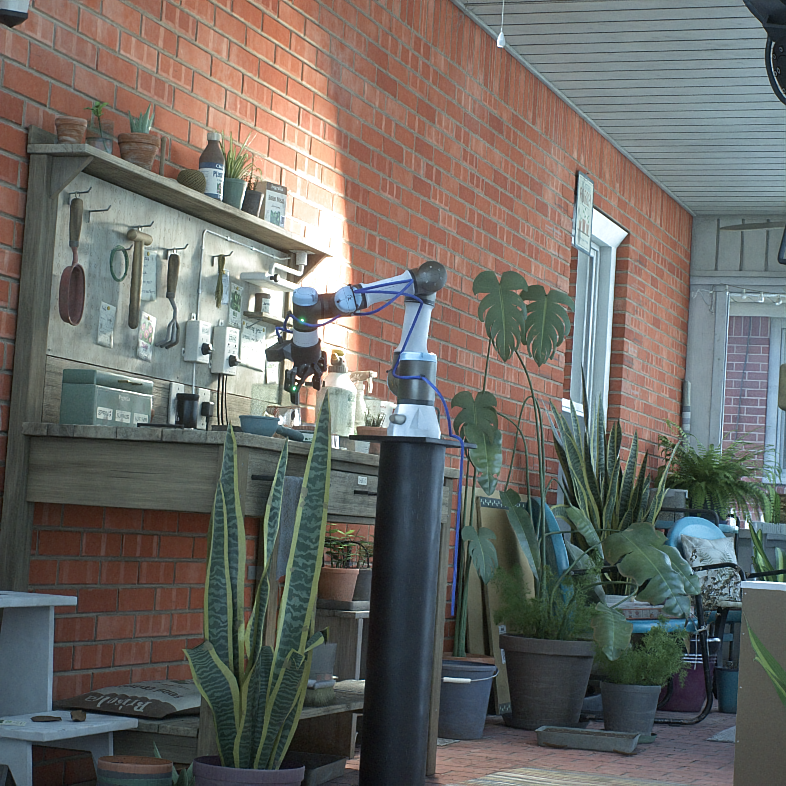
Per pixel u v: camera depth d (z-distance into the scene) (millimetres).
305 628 3817
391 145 6727
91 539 4825
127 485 4341
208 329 5228
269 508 3758
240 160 5229
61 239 4560
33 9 4487
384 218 6697
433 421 4598
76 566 4760
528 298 7257
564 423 8473
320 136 6123
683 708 8308
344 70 6294
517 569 7446
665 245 10928
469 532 6973
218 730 3798
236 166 5244
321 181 6147
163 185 4787
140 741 4261
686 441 11408
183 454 4301
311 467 3838
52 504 4639
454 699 6590
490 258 7845
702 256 11551
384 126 6657
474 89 7574
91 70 4751
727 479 10518
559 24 7537
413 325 4707
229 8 5466
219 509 3937
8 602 3992
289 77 5880
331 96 6199
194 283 5230
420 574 4538
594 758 6279
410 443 4552
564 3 7226
